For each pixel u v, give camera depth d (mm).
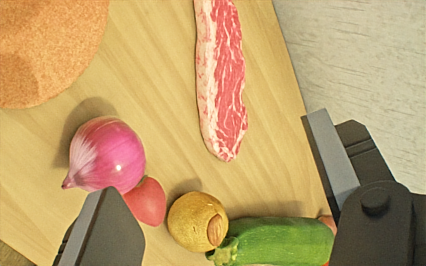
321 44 350
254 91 351
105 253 108
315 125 106
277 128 395
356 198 77
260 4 328
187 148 304
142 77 256
